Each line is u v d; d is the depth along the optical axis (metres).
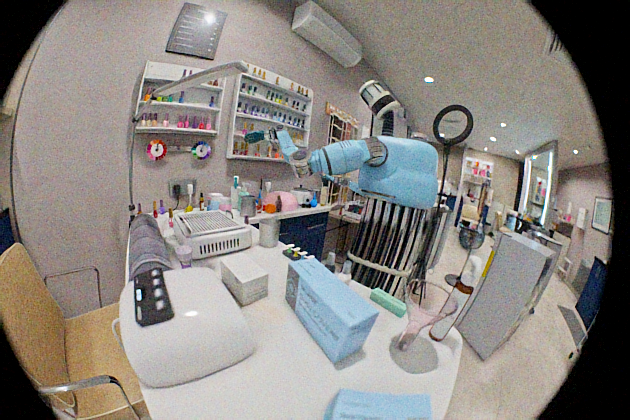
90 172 0.530
